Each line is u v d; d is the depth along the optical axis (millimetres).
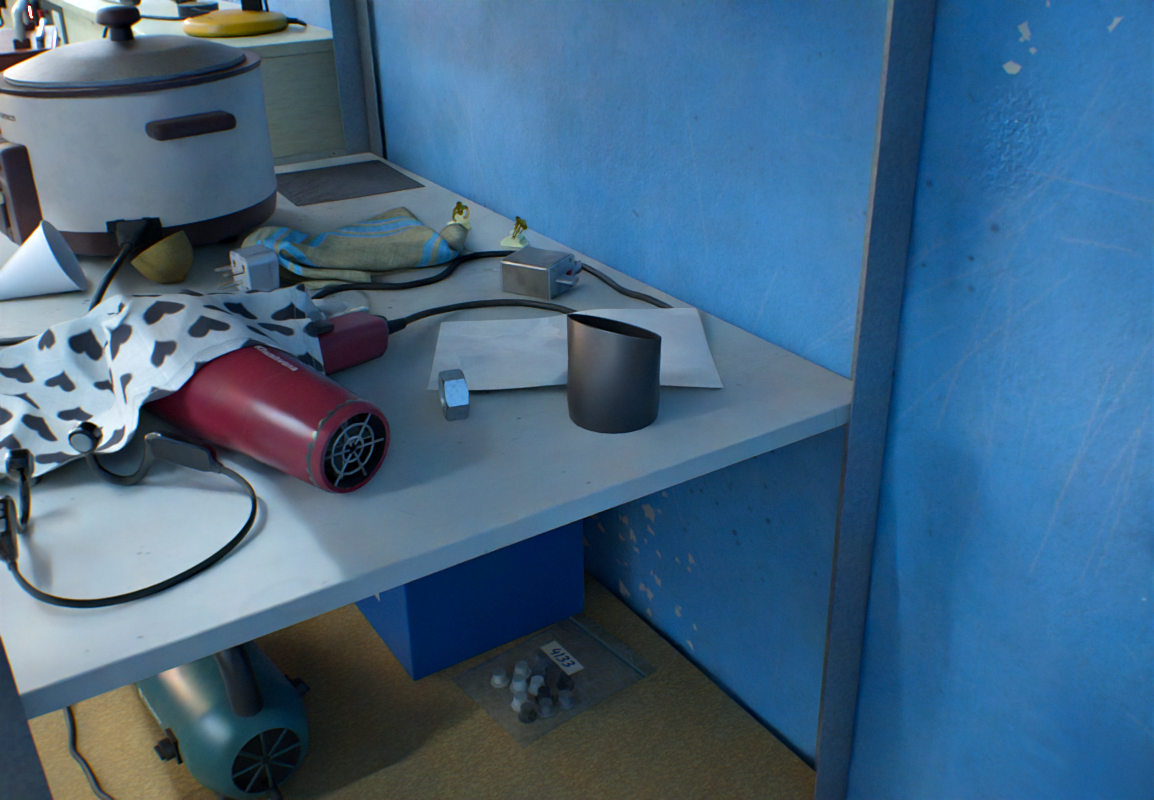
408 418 747
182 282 1002
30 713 509
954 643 786
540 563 1096
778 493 912
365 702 1038
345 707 1033
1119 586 657
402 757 974
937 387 738
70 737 994
